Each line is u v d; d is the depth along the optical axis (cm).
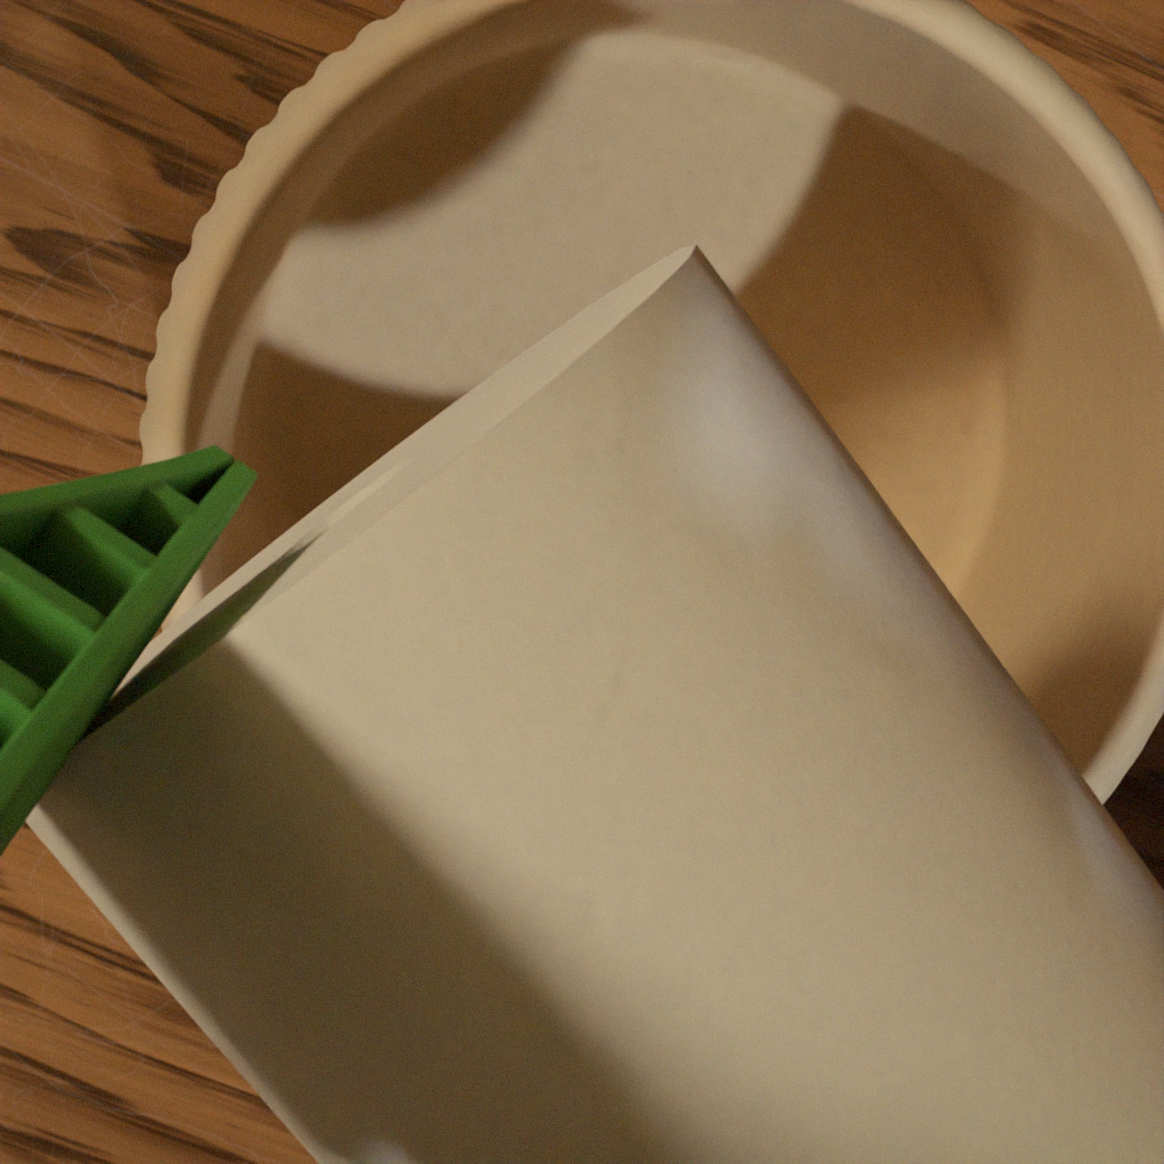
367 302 34.1
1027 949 12.8
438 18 21.9
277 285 33.7
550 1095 12.1
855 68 28.7
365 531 11.4
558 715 11.7
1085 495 28.3
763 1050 12.0
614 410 12.0
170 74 36.3
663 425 12.2
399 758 11.6
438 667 11.5
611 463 12.0
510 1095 12.2
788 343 34.6
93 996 39.2
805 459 13.3
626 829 11.8
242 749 11.7
